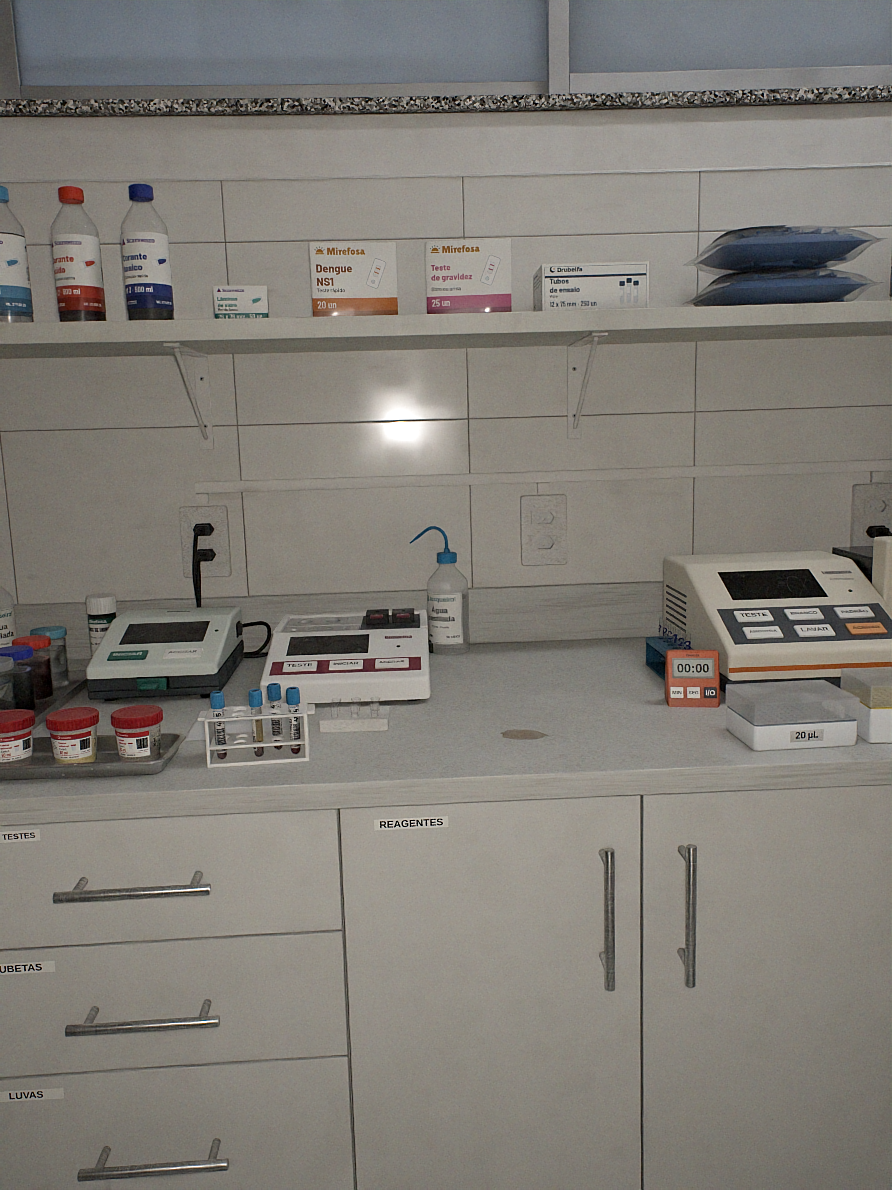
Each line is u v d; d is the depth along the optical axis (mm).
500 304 1540
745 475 1730
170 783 1084
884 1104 1198
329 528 1719
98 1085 1145
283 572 1728
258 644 1728
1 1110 1144
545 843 1123
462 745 1183
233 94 1708
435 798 1076
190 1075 1149
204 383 1666
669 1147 1194
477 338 1506
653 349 1695
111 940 1117
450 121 1621
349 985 1140
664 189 1653
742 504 1747
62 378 1657
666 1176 1200
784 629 1354
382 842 1114
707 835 1131
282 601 1717
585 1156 1191
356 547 1727
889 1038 1184
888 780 1098
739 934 1153
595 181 1646
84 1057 1139
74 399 1663
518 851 1123
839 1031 1179
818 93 1625
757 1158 1202
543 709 1325
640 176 1648
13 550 1700
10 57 1683
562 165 1640
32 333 1406
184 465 1690
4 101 1568
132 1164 1164
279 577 1729
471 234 1650
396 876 1121
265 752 1167
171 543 1711
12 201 1608
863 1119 1200
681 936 1150
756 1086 1186
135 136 1602
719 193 1658
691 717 1270
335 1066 1156
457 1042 1159
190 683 1419
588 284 1541
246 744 1134
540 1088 1173
